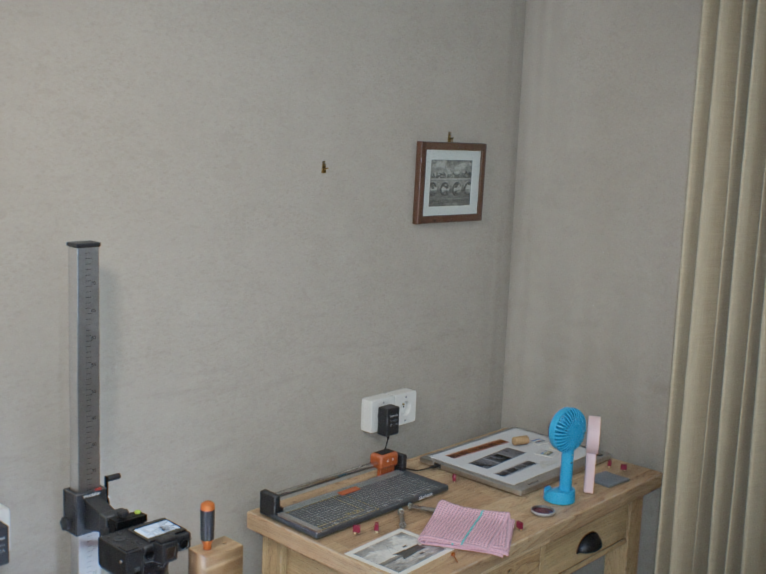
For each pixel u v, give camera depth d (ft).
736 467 6.697
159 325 6.372
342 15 7.203
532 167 8.945
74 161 5.774
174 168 6.297
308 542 6.549
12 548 5.809
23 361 5.703
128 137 6.019
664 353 8.183
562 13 8.594
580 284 8.694
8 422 5.684
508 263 9.180
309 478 7.591
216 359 6.758
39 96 5.561
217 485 6.914
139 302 6.235
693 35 7.781
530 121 8.919
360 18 7.342
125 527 5.466
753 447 6.577
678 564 7.131
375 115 7.599
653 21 8.007
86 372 5.686
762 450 6.620
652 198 8.143
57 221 5.744
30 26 5.468
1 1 5.329
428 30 7.921
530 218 9.007
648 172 8.148
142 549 5.202
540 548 7.147
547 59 8.740
